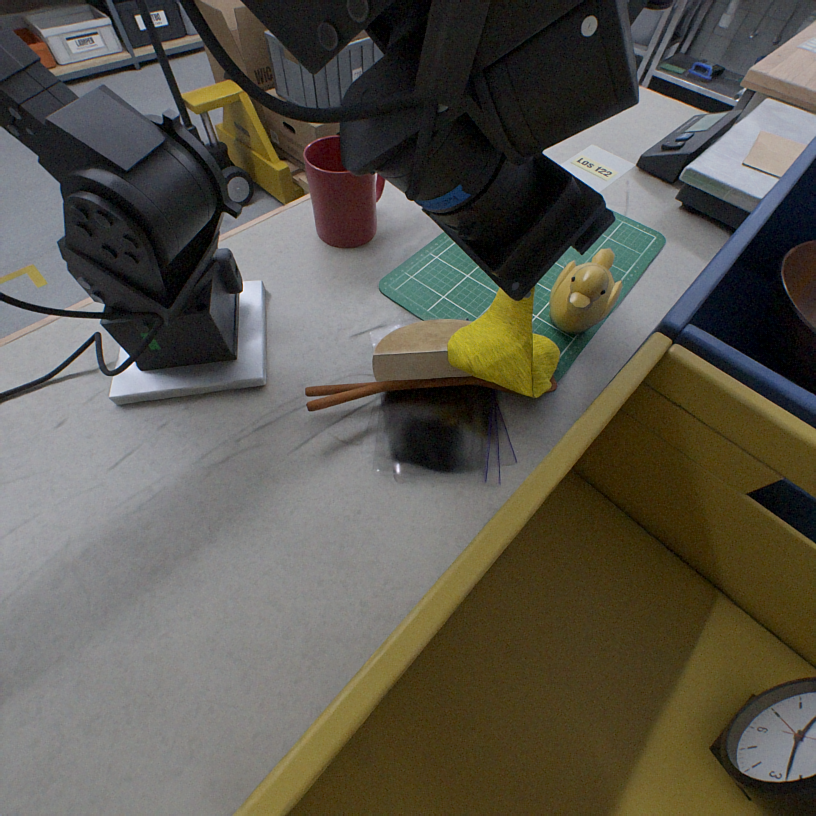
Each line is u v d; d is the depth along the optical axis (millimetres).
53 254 1710
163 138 256
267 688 269
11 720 253
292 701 266
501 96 143
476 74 141
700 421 235
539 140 156
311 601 297
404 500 341
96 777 241
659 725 259
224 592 297
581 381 419
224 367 385
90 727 253
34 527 314
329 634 287
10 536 309
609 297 408
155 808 236
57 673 267
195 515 325
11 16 2428
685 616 294
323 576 307
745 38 2716
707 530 281
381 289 470
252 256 492
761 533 249
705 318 460
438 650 274
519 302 333
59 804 234
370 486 346
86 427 361
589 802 238
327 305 456
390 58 168
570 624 287
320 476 349
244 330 411
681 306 242
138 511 324
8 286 1601
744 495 244
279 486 342
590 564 310
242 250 496
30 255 1700
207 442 359
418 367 360
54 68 2424
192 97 1606
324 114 155
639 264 521
